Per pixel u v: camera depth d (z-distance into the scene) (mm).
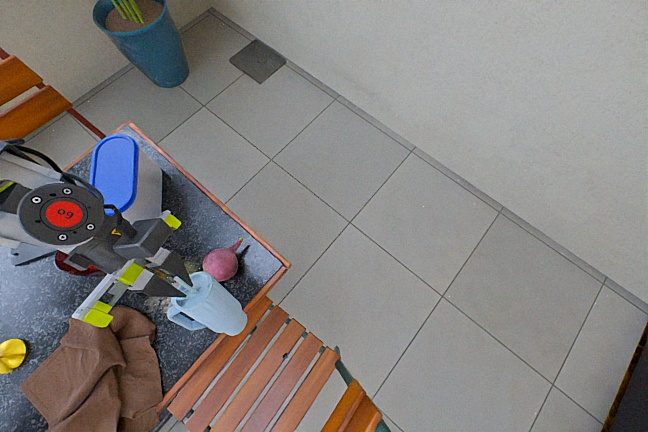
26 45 1351
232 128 1608
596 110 881
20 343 539
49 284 583
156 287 342
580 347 1243
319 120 1634
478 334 1256
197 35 1849
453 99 1198
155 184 622
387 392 1176
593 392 1185
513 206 1423
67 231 235
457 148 1387
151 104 1658
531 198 1309
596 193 1080
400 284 1325
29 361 535
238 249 612
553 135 1028
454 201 1472
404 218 1437
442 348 1235
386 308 1288
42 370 529
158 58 1464
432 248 1386
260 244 617
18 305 568
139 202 551
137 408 496
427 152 1558
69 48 1484
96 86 1697
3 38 1278
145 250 278
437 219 1437
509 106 1058
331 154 1558
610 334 1263
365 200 1468
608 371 1212
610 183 1018
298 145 1575
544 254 1382
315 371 795
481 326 1267
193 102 1666
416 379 1193
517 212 1435
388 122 1591
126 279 314
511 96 1025
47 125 1600
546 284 1334
